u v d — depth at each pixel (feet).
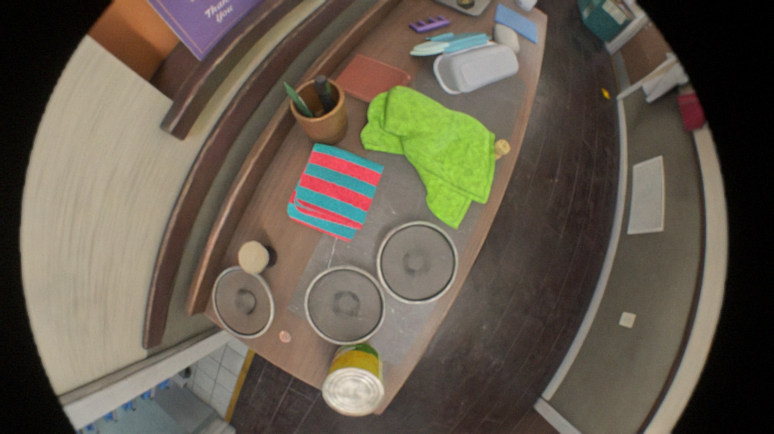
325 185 1.351
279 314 1.344
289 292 1.348
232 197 1.185
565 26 4.304
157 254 0.864
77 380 0.265
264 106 1.164
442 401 3.981
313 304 1.343
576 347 3.801
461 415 3.966
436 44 1.236
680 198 1.741
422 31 1.383
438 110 1.176
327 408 3.984
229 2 0.472
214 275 1.309
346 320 1.340
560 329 4.010
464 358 4.009
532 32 1.387
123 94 0.350
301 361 1.334
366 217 1.357
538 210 4.088
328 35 1.211
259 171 1.294
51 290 0.208
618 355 2.525
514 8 1.427
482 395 3.979
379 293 1.246
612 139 4.148
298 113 1.063
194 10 0.373
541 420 3.930
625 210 3.719
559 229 4.076
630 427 1.184
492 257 4.065
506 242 4.072
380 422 3.970
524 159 4.120
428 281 1.278
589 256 4.055
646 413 1.026
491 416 3.957
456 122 1.200
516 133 1.374
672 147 1.881
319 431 3.963
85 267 0.418
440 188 1.297
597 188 4.102
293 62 1.127
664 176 2.299
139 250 0.744
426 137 1.187
